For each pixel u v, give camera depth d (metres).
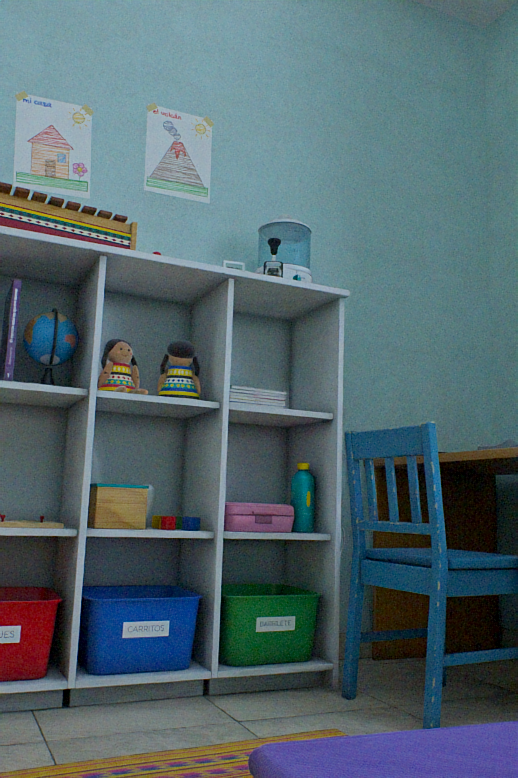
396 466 2.166
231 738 1.391
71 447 1.780
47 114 1.995
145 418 1.976
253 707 1.610
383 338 2.383
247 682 1.744
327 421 1.946
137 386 1.855
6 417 1.821
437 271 2.522
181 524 1.825
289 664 1.767
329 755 0.179
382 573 1.695
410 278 2.466
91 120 2.048
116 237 1.805
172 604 1.660
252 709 1.594
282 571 2.089
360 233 2.401
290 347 2.203
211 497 1.774
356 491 1.792
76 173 2.008
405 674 1.991
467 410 2.494
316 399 2.016
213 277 1.820
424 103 2.603
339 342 1.932
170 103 2.164
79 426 1.705
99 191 2.031
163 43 2.182
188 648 1.673
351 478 1.801
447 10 2.693
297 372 2.143
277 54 2.356
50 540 1.826
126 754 1.283
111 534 1.626
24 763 1.221
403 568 1.635
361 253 2.392
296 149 2.337
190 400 1.751
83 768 1.203
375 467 2.253
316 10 2.450
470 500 2.392
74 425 1.772
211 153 2.201
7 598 1.736
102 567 1.872
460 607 2.316
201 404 1.762
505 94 2.640
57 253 1.684
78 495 1.628
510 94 2.615
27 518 1.810
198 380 1.854
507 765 0.176
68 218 1.744
